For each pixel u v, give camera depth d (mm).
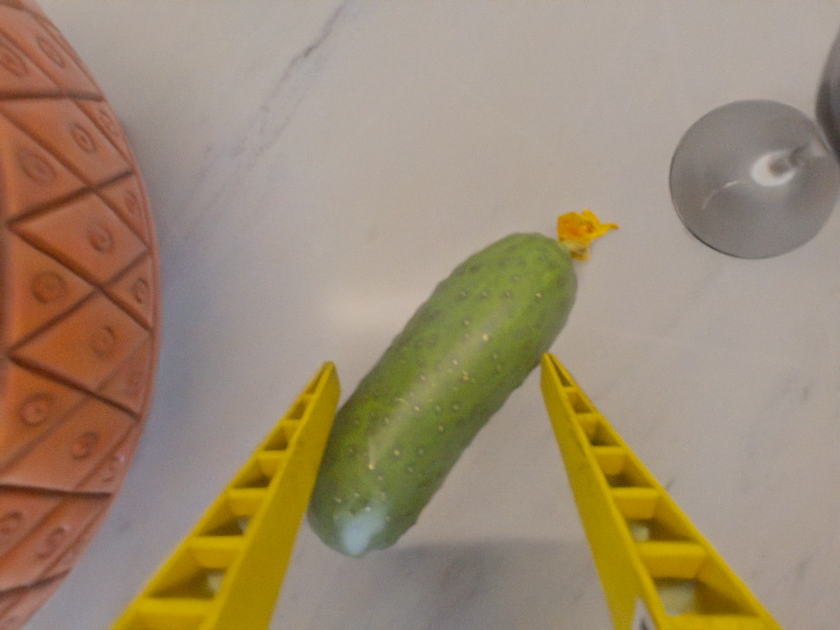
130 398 107
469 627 166
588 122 167
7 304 74
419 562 168
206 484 176
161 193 181
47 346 81
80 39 186
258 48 179
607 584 83
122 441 108
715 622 61
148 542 178
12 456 77
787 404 159
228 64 180
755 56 163
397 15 175
